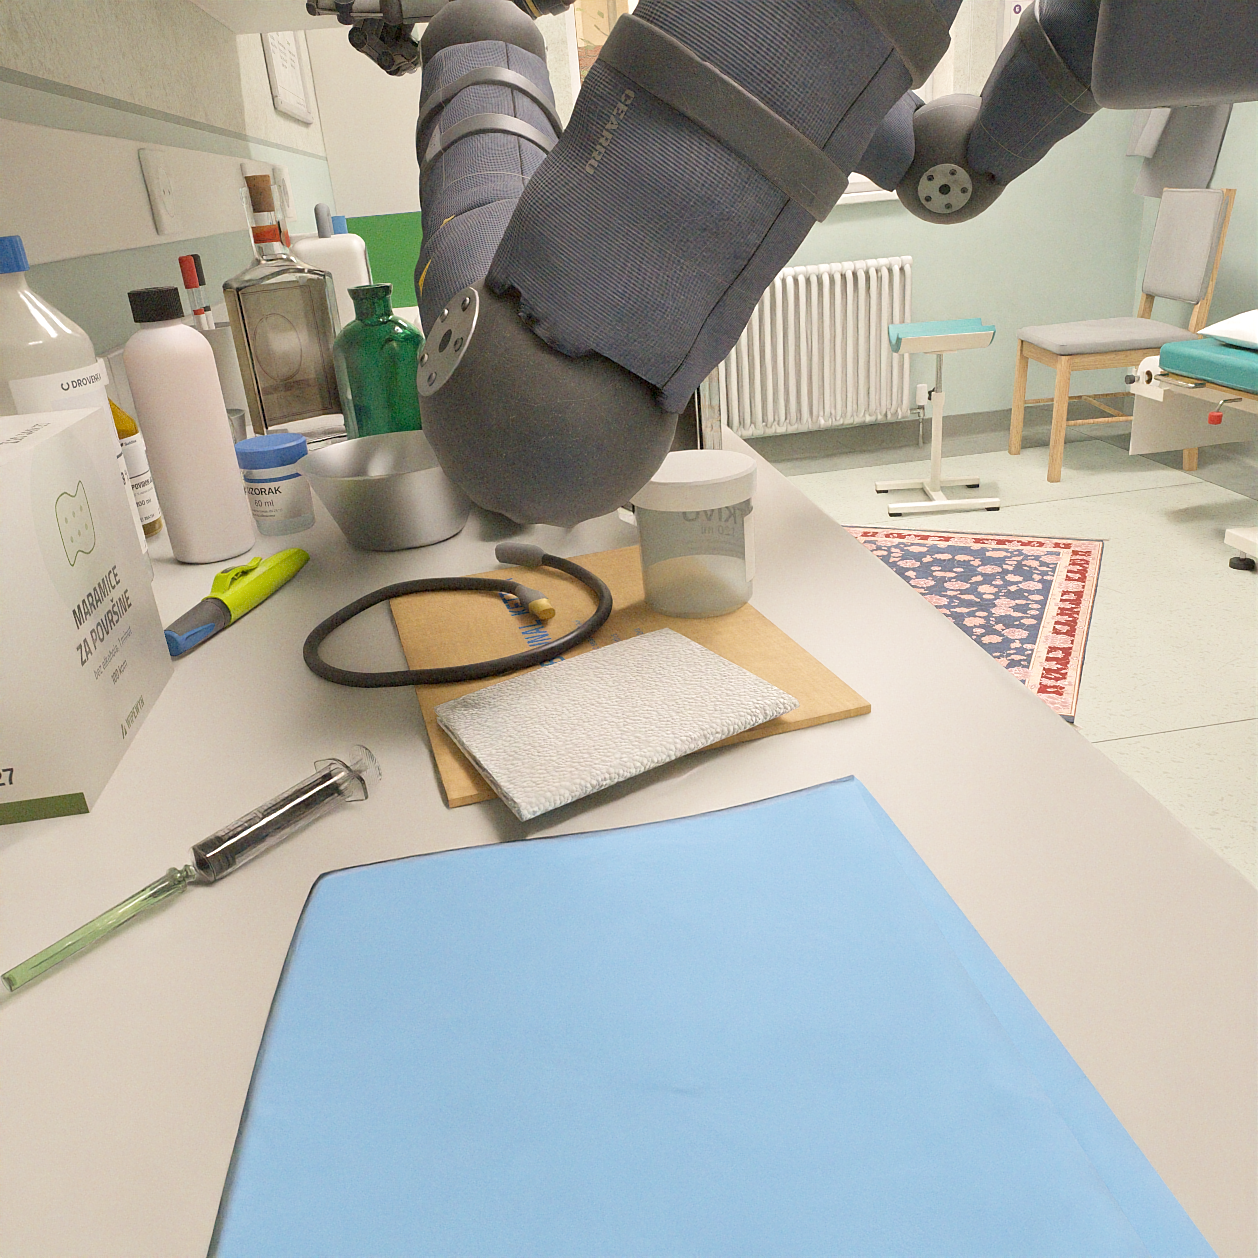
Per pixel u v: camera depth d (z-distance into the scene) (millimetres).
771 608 532
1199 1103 241
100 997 305
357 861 358
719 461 516
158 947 324
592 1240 219
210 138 1627
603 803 378
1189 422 3287
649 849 347
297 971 305
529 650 480
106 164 983
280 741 443
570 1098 253
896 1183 227
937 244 4125
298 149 2532
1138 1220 215
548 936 309
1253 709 2187
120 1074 277
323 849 366
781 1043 265
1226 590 2759
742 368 4076
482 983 291
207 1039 286
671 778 390
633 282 332
